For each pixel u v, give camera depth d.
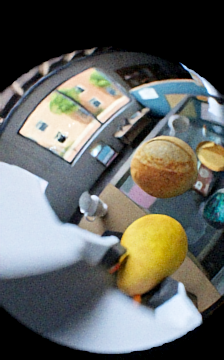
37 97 0.604
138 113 1.569
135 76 0.871
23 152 1.172
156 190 0.239
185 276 0.140
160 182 0.218
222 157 0.138
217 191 0.147
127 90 1.227
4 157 0.922
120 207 0.377
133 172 0.289
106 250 0.051
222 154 0.136
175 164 0.187
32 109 0.752
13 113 0.500
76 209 2.573
